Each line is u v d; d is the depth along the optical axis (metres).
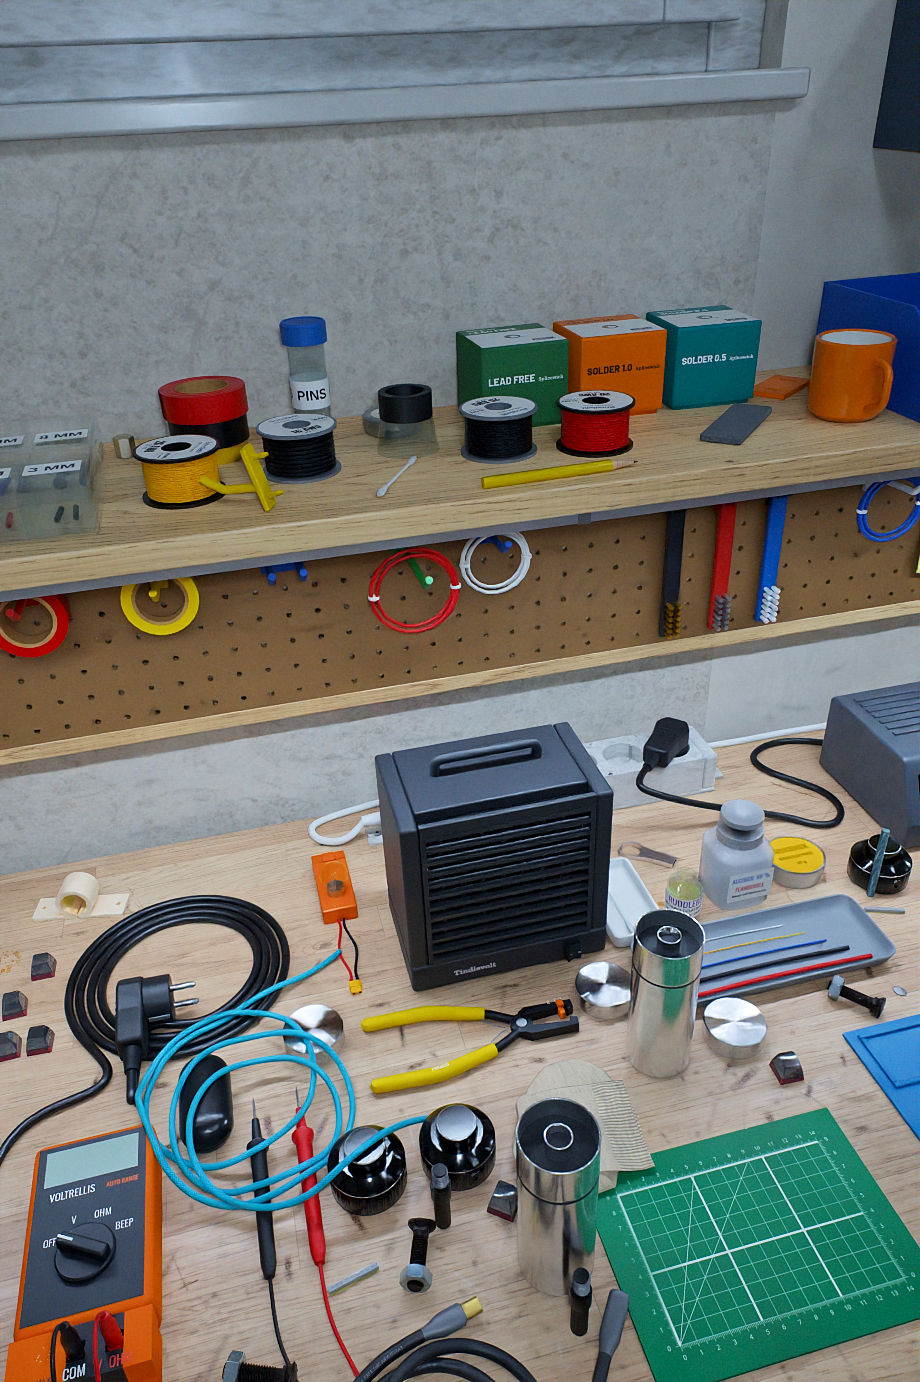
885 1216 0.612
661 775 0.954
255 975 0.794
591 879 0.758
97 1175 0.622
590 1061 0.719
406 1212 0.629
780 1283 0.581
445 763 0.757
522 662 0.938
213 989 0.791
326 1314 0.579
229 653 0.859
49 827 0.930
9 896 0.894
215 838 0.951
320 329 0.704
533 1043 0.734
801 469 0.679
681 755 0.963
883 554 0.979
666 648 0.971
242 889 0.889
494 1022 0.752
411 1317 0.576
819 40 0.750
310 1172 0.638
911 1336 0.558
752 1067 0.710
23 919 0.868
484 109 0.707
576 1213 0.540
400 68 0.718
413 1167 0.655
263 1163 0.649
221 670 0.865
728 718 1.070
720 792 0.980
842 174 0.805
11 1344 0.541
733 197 0.793
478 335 0.750
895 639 1.071
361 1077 0.715
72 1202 0.608
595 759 0.962
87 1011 0.778
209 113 0.668
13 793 0.903
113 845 0.958
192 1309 0.585
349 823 0.962
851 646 1.061
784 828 0.930
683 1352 0.552
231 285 0.735
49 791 0.911
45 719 0.847
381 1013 0.764
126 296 0.721
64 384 0.741
